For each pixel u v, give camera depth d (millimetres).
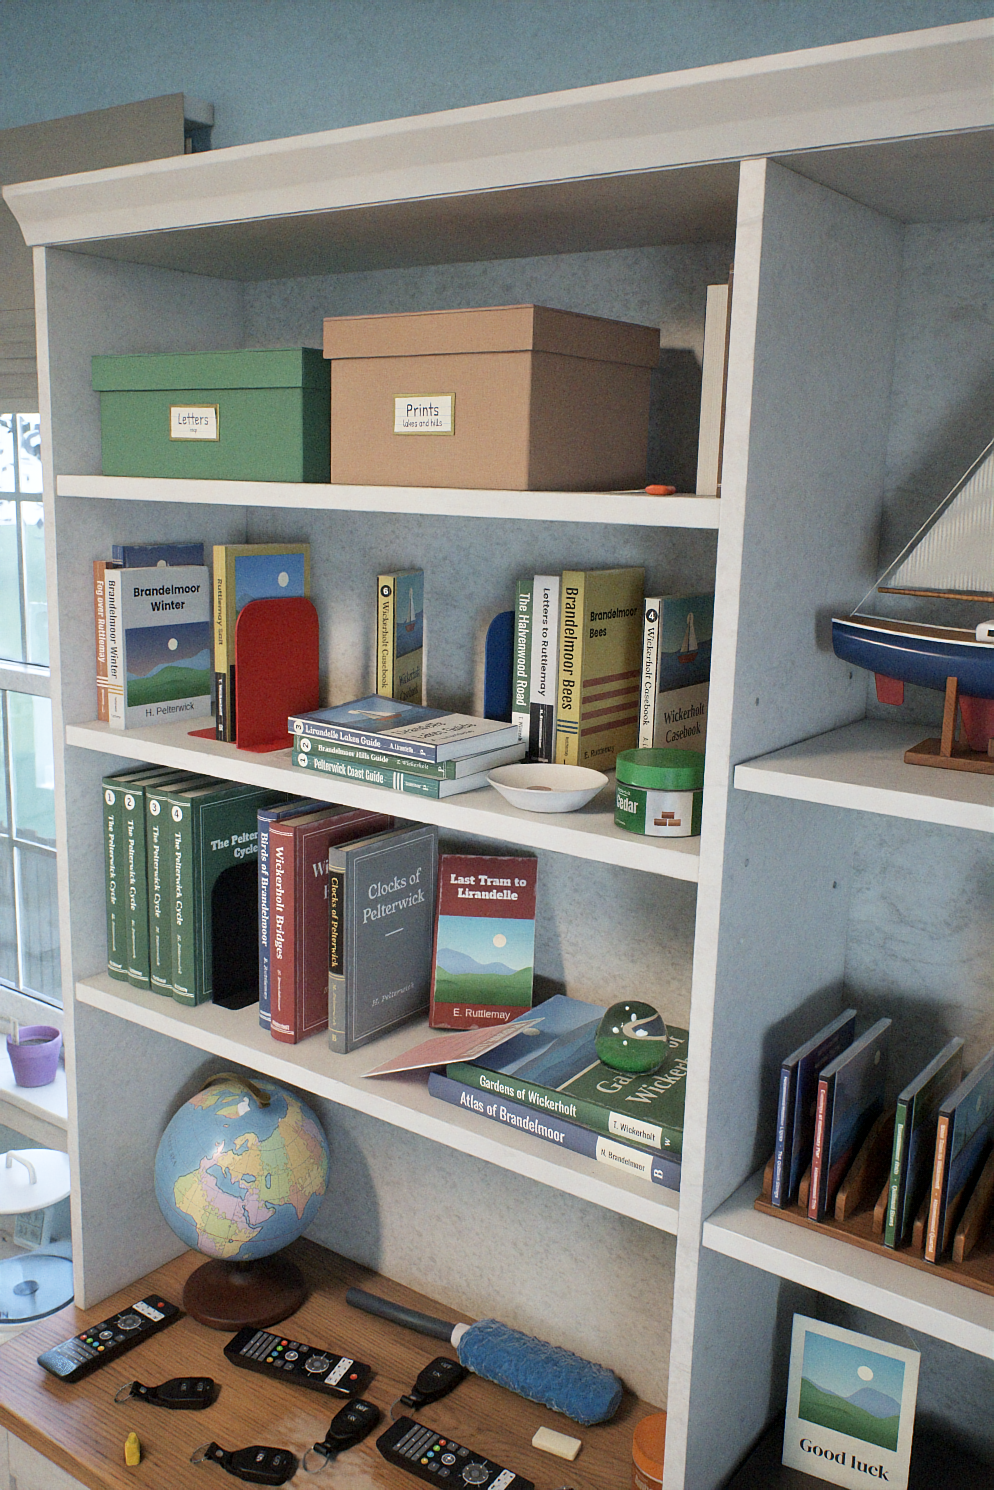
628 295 1293
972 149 873
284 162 1130
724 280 1233
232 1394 1469
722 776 996
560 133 978
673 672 1217
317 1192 1570
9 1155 1784
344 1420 1413
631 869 1386
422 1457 1359
